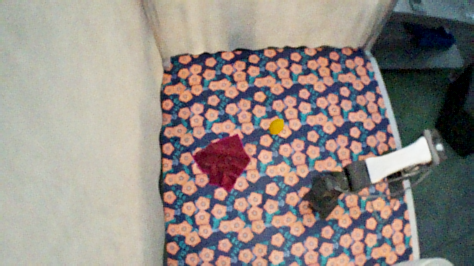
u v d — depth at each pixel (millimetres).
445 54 1931
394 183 1020
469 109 1539
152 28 1010
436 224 1680
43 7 332
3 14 246
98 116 555
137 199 727
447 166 1829
